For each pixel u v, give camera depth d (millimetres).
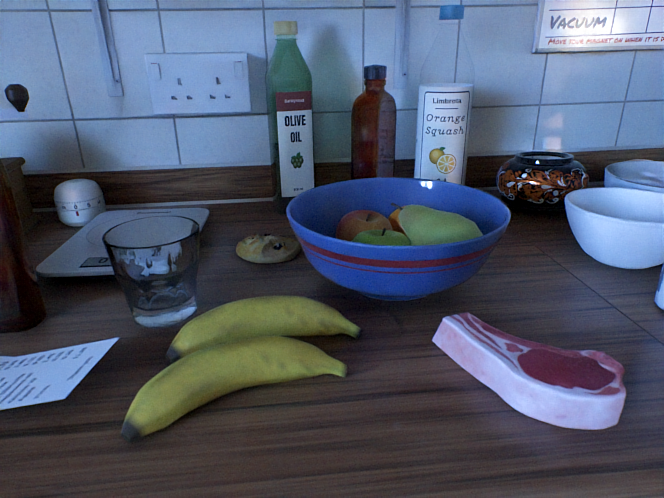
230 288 531
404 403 358
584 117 839
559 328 447
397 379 384
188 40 729
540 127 837
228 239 665
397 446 320
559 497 289
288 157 710
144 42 724
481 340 382
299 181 728
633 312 471
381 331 447
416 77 784
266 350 374
